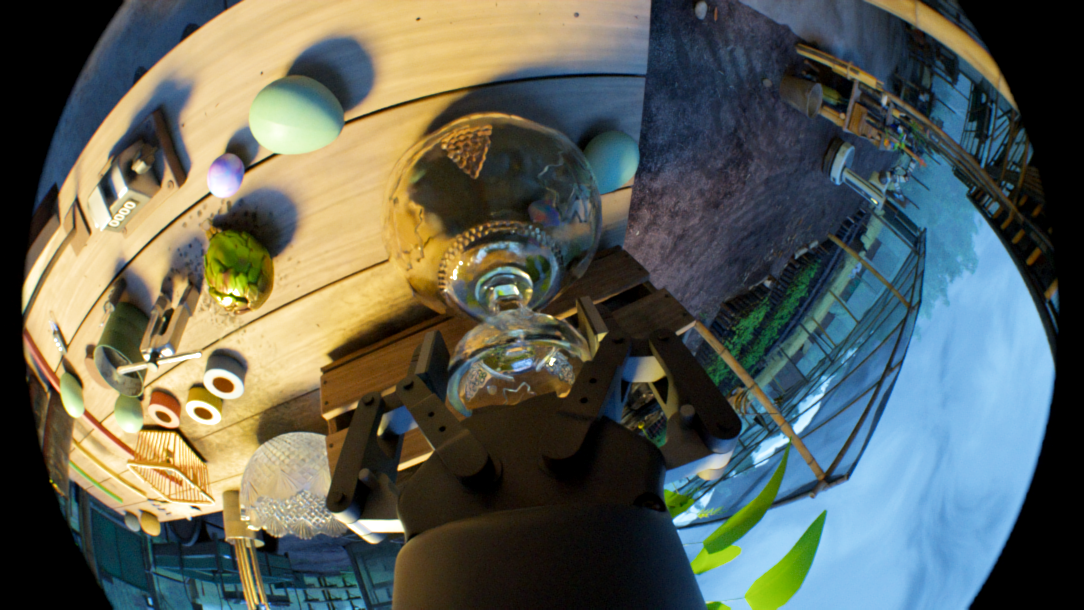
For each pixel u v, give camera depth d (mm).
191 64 81
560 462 80
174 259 167
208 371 237
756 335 4690
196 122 118
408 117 229
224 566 923
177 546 794
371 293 331
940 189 11348
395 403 126
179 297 190
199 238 178
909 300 3291
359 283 315
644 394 364
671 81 1128
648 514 56
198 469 313
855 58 1384
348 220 264
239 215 196
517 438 97
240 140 158
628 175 310
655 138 1328
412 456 271
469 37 201
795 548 175
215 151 147
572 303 381
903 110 1848
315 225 248
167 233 149
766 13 937
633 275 406
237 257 178
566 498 77
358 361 344
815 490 1824
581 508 53
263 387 324
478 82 234
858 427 2055
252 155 173
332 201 244
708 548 200
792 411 7489
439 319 379
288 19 116
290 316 291
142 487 234
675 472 85
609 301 405
